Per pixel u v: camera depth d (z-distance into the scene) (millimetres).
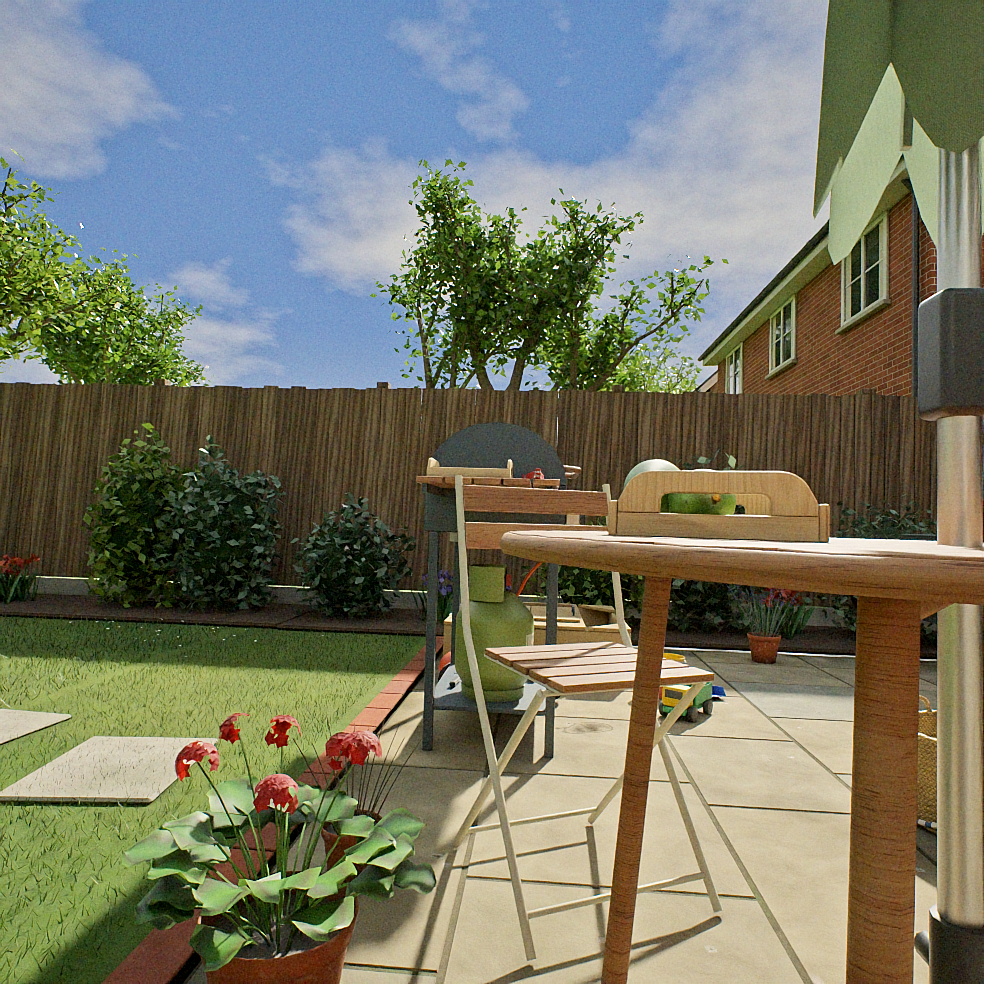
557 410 5392
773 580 355
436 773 1958
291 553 5507
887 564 321
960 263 681
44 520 5695
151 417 5655
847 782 1985
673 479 652
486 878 1396
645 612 895
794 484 621
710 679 1265
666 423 5317
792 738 2397
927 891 1393
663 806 1775
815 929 1248
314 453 5536
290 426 5554
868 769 415
